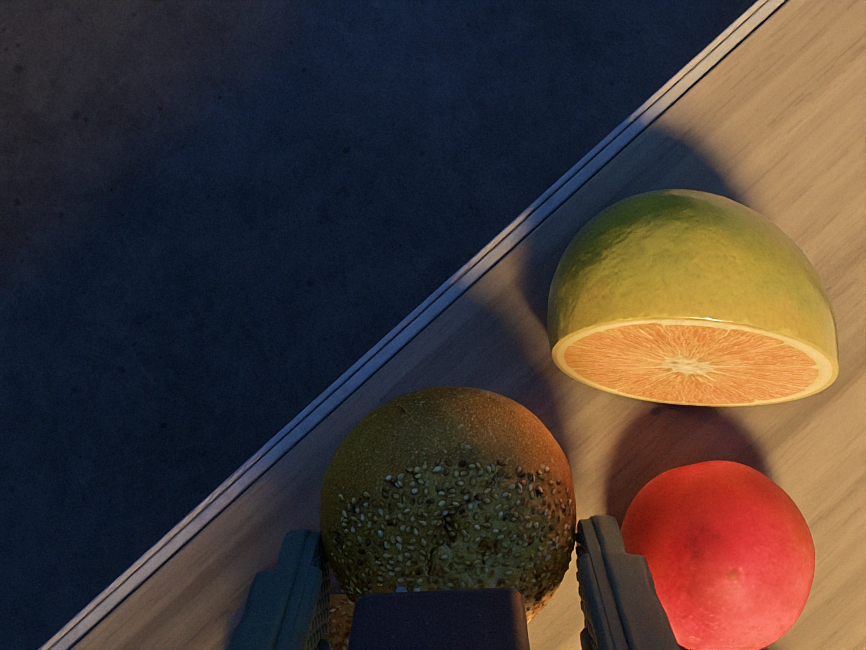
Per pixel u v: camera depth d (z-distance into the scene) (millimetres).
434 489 239
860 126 319
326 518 253
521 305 319
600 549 246
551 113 1246
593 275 254
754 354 252
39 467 1236
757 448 309
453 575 242
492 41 1262
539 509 245
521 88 1252
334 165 1256
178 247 1257
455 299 323
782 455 309
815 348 242
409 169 1249
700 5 1250
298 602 231
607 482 311
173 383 1237
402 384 318
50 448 1238
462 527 240
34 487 1233
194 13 1291
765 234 250
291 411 1224
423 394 253
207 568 316
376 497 242
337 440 318
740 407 311
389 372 319
